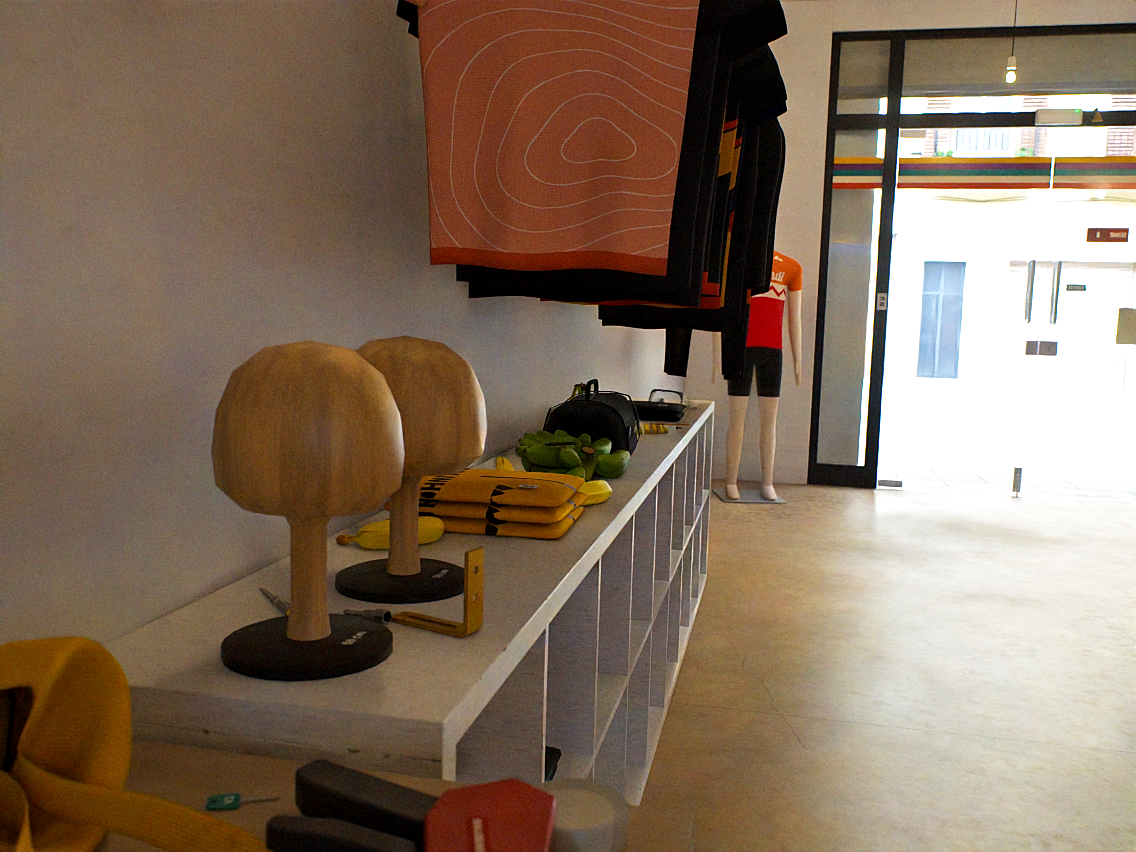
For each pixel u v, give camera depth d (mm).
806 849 2176
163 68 1073
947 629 3764
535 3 1403
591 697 1625
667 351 4546
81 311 967
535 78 1413
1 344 870
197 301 1157
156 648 1011
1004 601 4166
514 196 1432
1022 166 6501
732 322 2934
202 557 1195
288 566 1342
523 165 1424
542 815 654
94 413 993
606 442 2158
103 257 994
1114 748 2742
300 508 936
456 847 612
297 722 881
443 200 1479
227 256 1215
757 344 6198
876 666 3340
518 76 1415
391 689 920
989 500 6538
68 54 932
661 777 2496
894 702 3029
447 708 880
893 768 2582
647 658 2368
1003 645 3595
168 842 671
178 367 1128
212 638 1046
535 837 626
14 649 683
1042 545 5246
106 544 1021
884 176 6665
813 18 6628
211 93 1164
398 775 794
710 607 3964
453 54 1455
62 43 924
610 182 1413
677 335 4398
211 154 1170
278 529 1375
